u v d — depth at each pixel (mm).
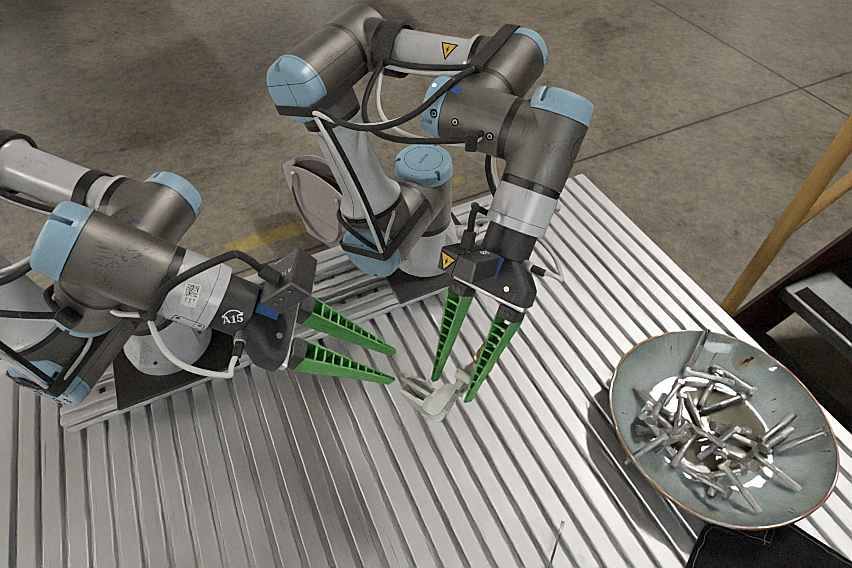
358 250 757
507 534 712
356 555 703
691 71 2919
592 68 2956
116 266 420
